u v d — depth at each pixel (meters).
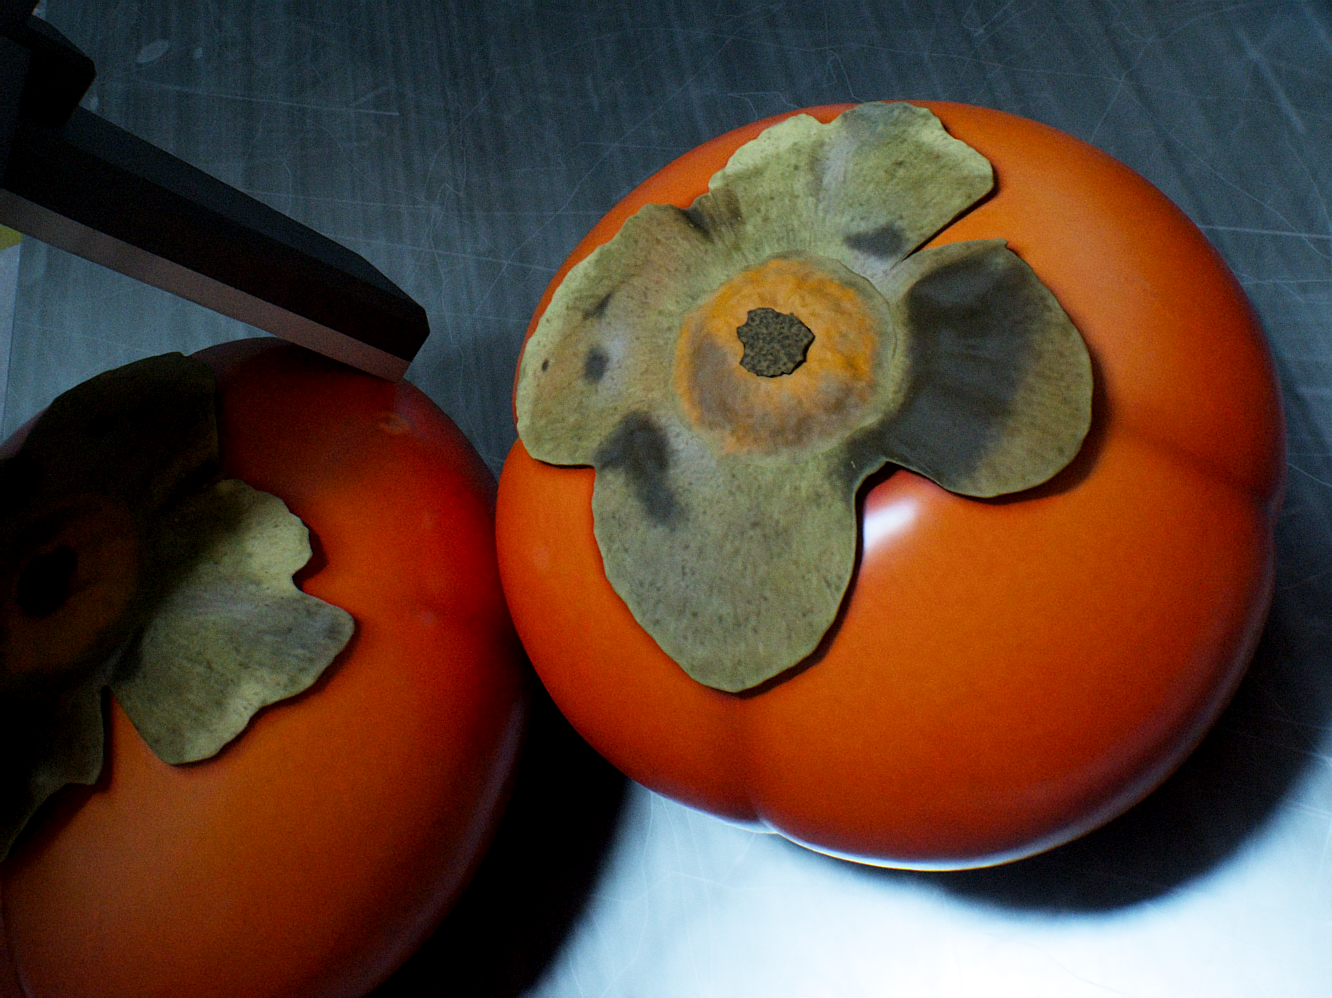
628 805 0.177
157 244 0.150
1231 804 0.153
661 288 0.149
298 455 0.163
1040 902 0.155
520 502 0.151
